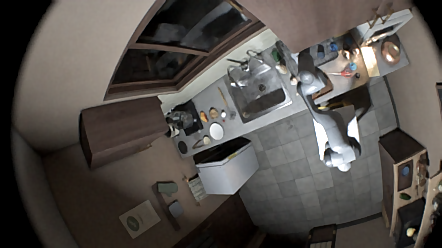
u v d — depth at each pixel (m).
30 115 0.347
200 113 1.880
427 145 0.638
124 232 1.250
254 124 1.563
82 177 1.107
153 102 1.281
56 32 0.209
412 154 0.796
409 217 0.663
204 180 2.179
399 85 0.986
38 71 0.248
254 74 1.551
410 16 0.305
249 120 1.576
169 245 1.589
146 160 1.830
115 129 0.948
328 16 0.374
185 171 2.241
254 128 1.573
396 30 0.543
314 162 2.179
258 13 0.300
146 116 1.191
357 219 1.894
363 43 0.766
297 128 2.211
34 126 0.429
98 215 1.100
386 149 1.218
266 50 1.320
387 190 1.271
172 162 2.125
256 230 2.927
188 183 2.119
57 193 0.790
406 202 0.823
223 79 1.613
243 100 1.698
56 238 0.385
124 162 1.587
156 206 1.705
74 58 0.383
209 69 1.296
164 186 1.839
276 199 2.653
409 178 0.805
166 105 1.689
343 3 0.291
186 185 2.167
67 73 0.414
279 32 0.429
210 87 1.723
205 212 2.232
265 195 2.752
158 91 1.296
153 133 1.201
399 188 0.881
